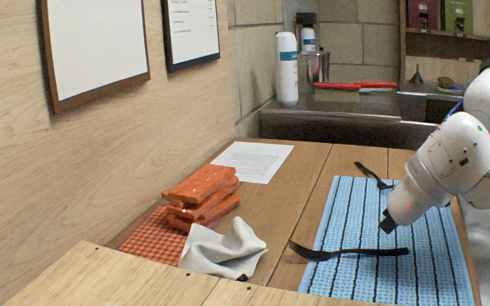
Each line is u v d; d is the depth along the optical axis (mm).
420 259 471
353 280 451
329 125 1069
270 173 800
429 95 1814
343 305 270
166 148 723
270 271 490
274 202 677
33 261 418
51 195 451
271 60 1392
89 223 527
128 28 550
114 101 562
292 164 840
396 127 993
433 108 2241
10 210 383
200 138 856
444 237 511
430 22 1857
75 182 495
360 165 795
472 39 1941
